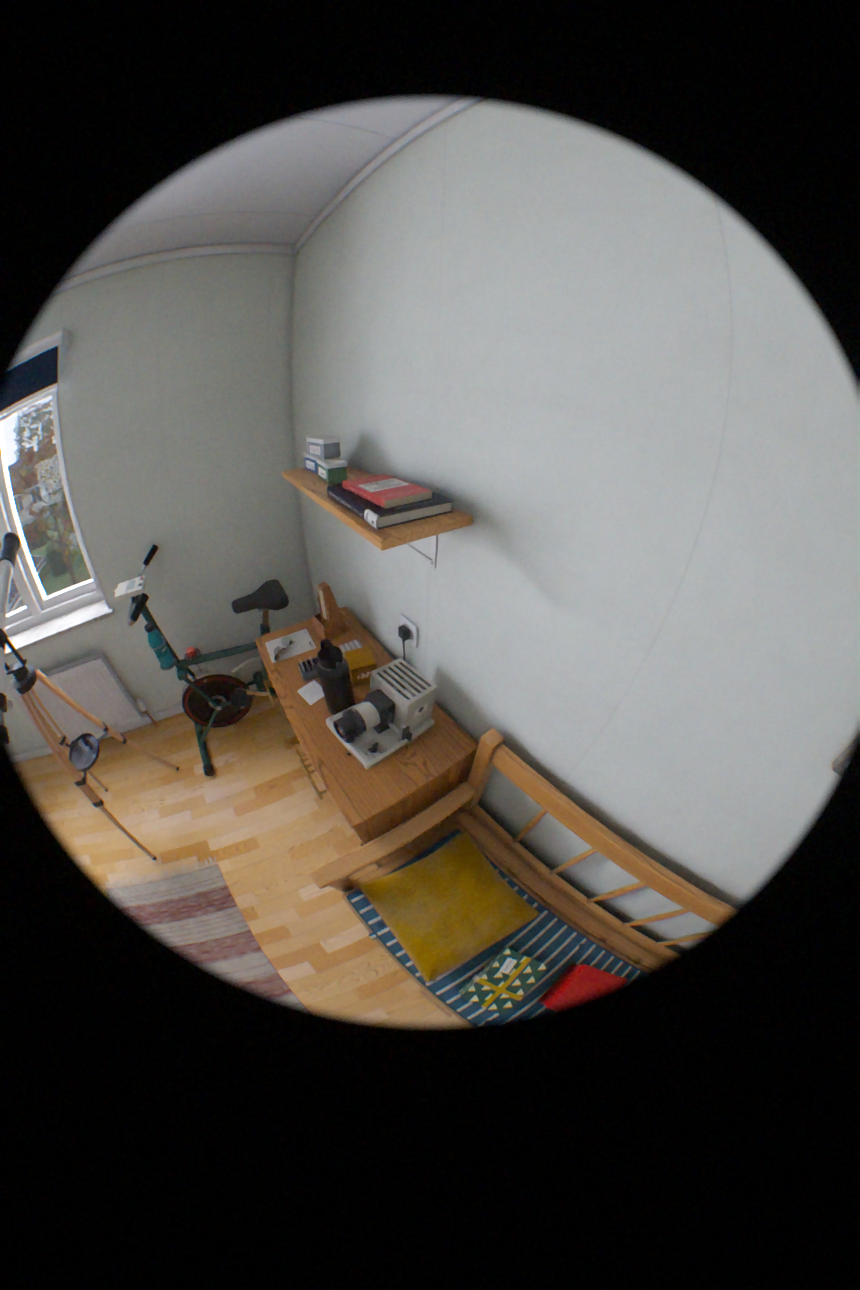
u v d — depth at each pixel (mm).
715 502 285
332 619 1179
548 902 586
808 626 196
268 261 953
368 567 1115
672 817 376
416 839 836
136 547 1135
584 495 437
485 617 693
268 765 1384
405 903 541
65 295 370
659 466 334
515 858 748
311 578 1843
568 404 410
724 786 293
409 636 981
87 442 798
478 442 572
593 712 511
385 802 663
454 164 321
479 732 840
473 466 600
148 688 1358
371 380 792
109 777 960
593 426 391
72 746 634
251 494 1451
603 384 356
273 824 1096
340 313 828
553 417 437
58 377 559
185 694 1248
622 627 436
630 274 253
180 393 1025
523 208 302
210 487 1299
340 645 1094
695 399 266
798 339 122
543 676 596
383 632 1171
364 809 640
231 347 1079
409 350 639
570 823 532
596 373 358
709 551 305
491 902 539
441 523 593
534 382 440
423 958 393
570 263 307
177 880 654
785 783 194
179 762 1245
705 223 130
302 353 1153
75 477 807
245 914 643
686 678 356
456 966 380
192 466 1202
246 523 1490
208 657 1287
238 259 863
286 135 240
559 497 473
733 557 279
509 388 480
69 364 575
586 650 500
